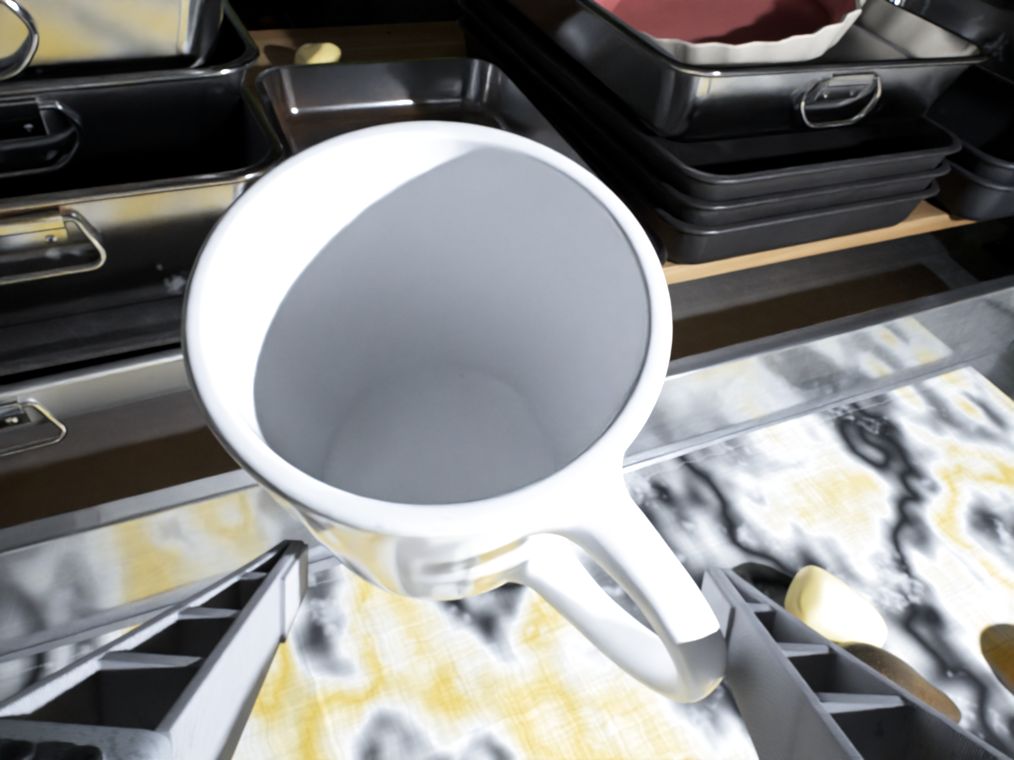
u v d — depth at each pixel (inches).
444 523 4.48
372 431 8.33
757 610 5.47
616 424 4.85
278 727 18.99
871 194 27.61
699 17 30.79
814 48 27.46
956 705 20.29
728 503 25.98
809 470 27.53
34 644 19.85
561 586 6.81
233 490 19.35
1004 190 29.58
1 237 16.21
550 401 7.89
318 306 6.76
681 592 5.02
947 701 20.06
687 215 24.82
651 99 23.94
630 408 4.91
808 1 31.10
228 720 4.38
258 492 19.70
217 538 20.20
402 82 31.60
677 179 24.43
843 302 35.71
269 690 19.65
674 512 25.44
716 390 26.10
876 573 24.51
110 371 17.43
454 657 20.90
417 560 5.25
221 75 18.48
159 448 24.98
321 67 29.98
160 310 19.73
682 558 24.13
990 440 29.81
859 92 25.46
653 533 5.10
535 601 22.44
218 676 4.15
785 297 35.44
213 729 4.12
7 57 15.74
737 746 19.96
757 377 26.71
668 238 25.75
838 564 24.61
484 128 5.92
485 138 5.88
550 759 19.20
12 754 3.23
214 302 5.14
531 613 22.14
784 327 33.73
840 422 29.57
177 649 4.73
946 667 22.28
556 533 5.13
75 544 18.14
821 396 29.83
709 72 21.83
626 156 26.05
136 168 24.30
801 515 25.95
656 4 31.91
